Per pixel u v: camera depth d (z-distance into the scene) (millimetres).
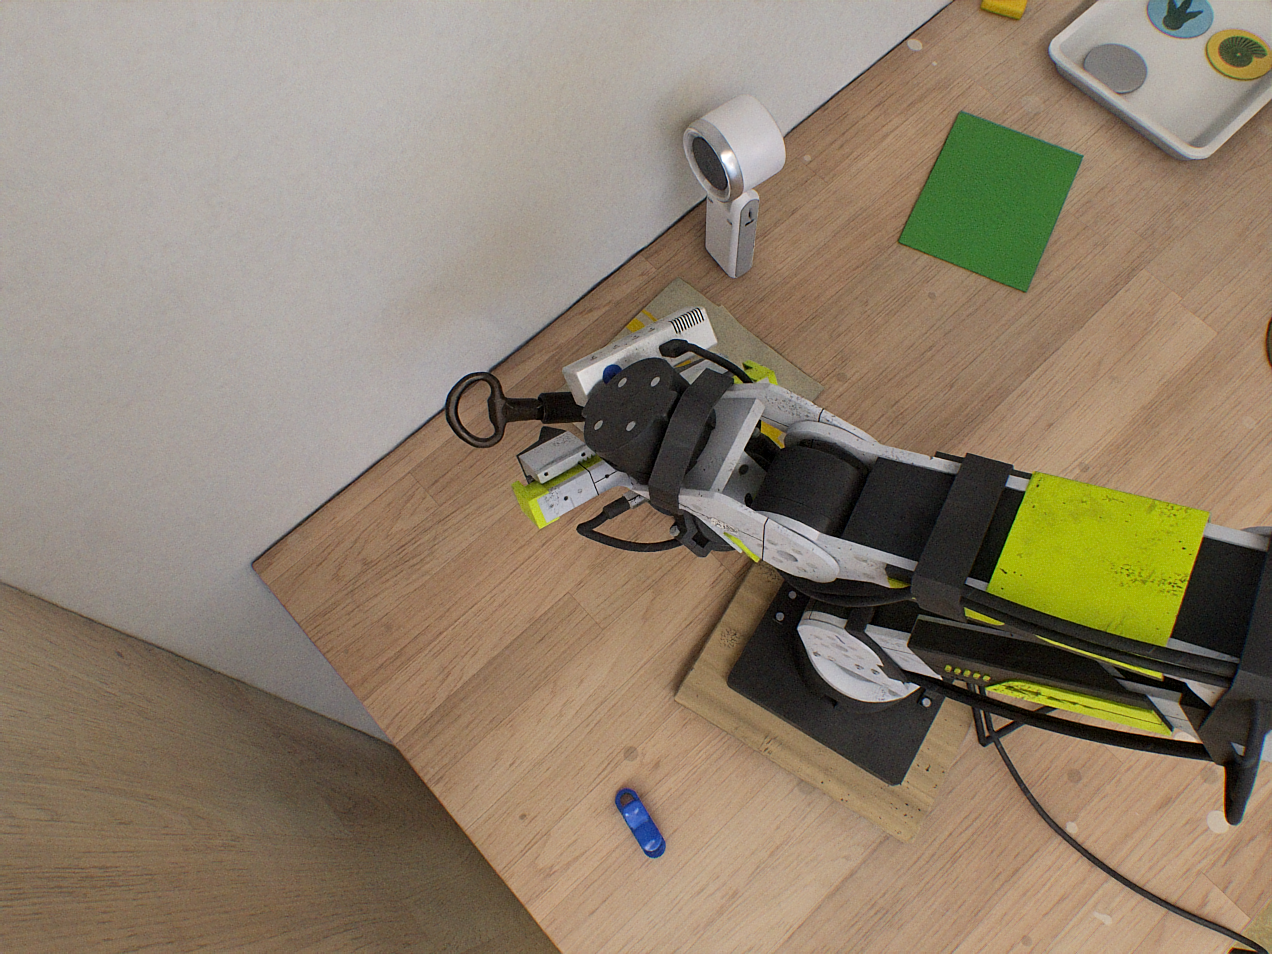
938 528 469
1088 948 714
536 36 620
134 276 532
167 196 510
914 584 461
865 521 499
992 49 996
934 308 897
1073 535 453
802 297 904
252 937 554
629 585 815
